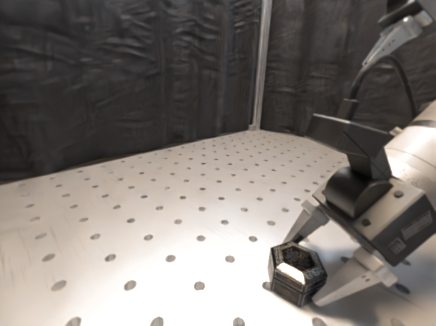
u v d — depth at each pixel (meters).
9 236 0.278
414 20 0.304
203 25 0.697
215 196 0.396
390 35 0.322
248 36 0.858
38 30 0.406
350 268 0.184
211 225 0.313
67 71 0.460
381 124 0.715
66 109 0.475
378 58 0.179
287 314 0.192
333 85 0.797
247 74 0.910
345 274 0.184
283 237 0.292
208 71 0.754
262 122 1.023
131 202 0.366
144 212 0.339
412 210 0.169
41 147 0.443
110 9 0.496
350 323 0.187
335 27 0.747
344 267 0.188
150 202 0.368
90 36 0.482
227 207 0.361
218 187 0.432
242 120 0.967
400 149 0.196
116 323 0.181
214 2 0.694
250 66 0.909
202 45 0.715
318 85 0.824
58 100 0.458
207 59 0.740
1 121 0.401
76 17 0.456
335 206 0.209
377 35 0.678
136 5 0.524
